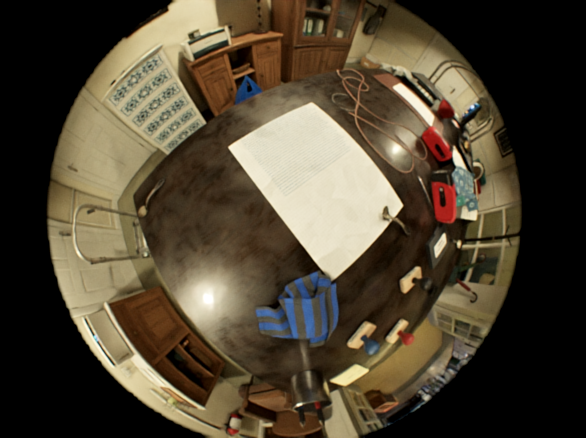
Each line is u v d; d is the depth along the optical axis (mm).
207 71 696
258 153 235
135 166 1138
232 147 236
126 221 1120
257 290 203
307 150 238
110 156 698
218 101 1079
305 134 243
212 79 803
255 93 1040
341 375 163
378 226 220
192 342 861
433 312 839
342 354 181
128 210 1142
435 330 917
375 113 264
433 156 256
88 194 571
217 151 236
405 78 300
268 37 614
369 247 216
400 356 889
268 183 227
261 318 193
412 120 273
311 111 253
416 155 250
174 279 199
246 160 232
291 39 730
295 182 228
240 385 837
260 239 215
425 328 955
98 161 555
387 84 296
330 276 207
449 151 197
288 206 222
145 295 738
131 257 665
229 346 181
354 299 202
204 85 809
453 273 707
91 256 437
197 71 637
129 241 1085
